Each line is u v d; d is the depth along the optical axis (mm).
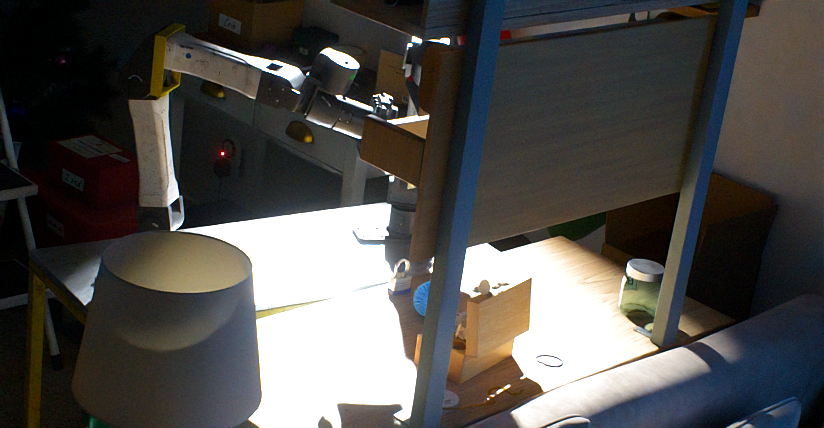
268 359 2483
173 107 4140
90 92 4760
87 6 4734
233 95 3939
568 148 2361
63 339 4045
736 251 3170
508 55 2182
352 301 2727
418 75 2636
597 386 2438
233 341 2007
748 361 2652
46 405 3722
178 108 4153
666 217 3364
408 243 3087
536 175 2328
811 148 3175
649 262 2832
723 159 3338
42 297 2854
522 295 2539
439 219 2200
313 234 3069
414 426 2316
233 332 2004
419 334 2523
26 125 4681
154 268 2152
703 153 2583
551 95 2284
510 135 2249
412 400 2419
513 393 2480
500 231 2315
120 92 4993
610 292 2911
